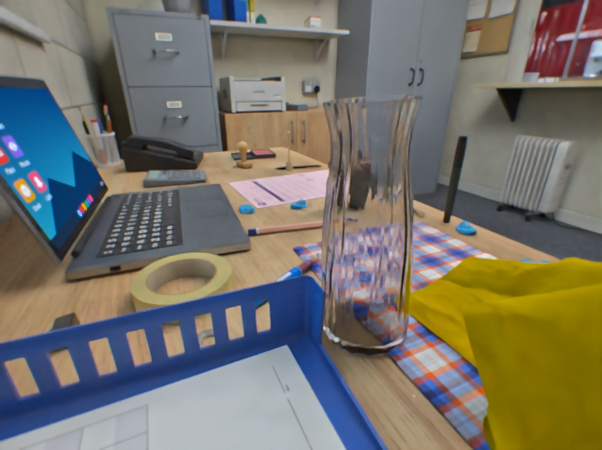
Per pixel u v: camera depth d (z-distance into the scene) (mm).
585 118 2207
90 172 579
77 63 1453
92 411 216
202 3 2102
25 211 338
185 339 244
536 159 2366
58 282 377
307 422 208
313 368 252
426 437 205
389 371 254
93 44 1955
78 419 211
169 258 380
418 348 273
